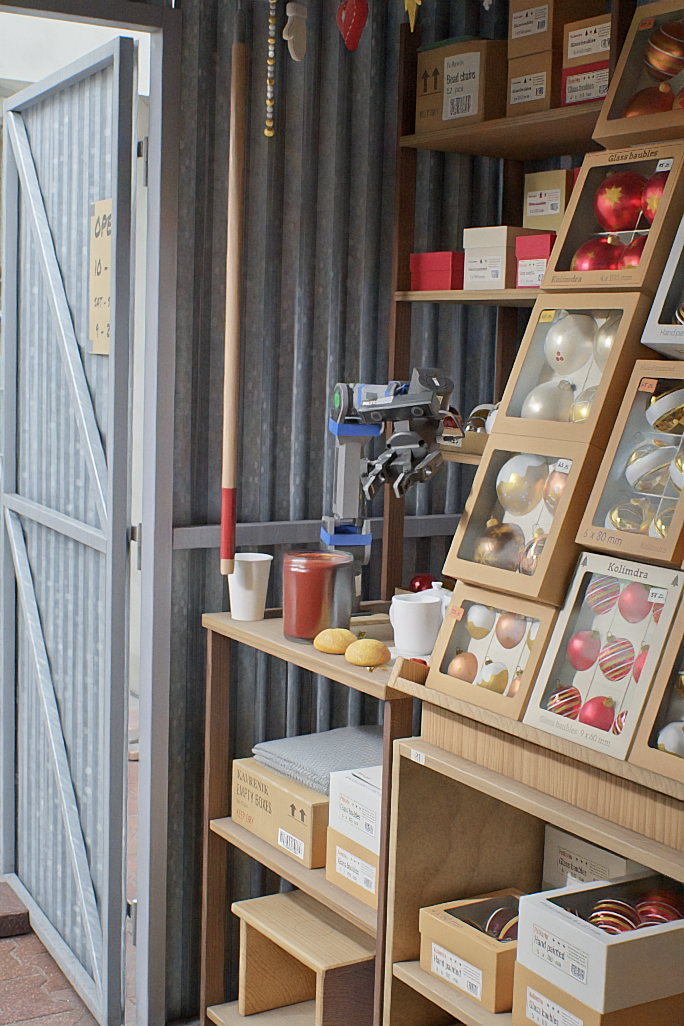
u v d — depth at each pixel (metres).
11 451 3.528
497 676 2.103
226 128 2.770
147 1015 2.833
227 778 2.809
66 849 3.239
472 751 2.109
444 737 2.167
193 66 2.718
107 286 2.837
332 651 2.429
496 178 3.092
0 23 4.346
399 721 2.247
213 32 2.718
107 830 2.835
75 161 3.063
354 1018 2.597
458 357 3.095
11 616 3.575
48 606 3.317
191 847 2.891
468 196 3.059
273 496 2.899
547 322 2.243
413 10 2.097
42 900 3.459
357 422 2.714
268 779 2.669
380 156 2.938
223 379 2.823
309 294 2.887
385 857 2.263
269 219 2.827
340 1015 2.579
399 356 2.905
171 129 2.650
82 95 2.989
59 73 3.014
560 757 1.940
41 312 3.309
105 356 2.907
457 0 3.009
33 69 4.415
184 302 2.766
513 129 2.581
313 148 2.855
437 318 3.057
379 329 2.997
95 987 3.020
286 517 2.934
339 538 2.695
